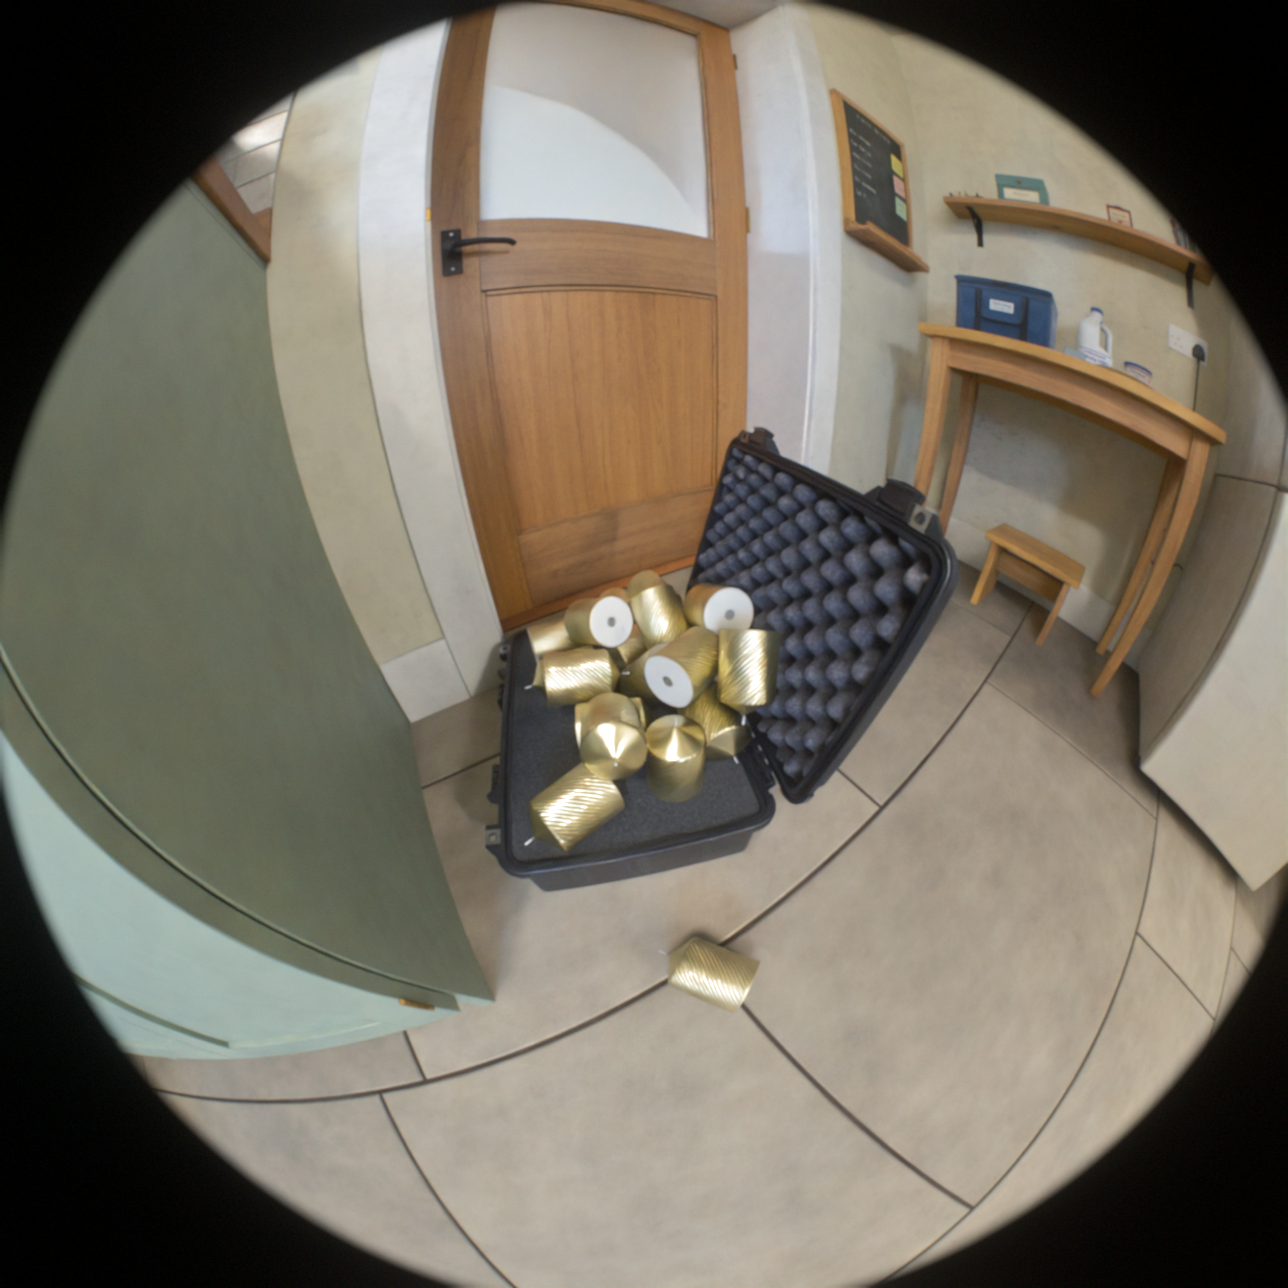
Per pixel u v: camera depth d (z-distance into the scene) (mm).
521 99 224
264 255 155
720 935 421
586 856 399
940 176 450
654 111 345
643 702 503
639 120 360
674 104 336
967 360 657
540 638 608
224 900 91
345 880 221
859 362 874
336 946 159
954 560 248
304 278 233
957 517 1208
